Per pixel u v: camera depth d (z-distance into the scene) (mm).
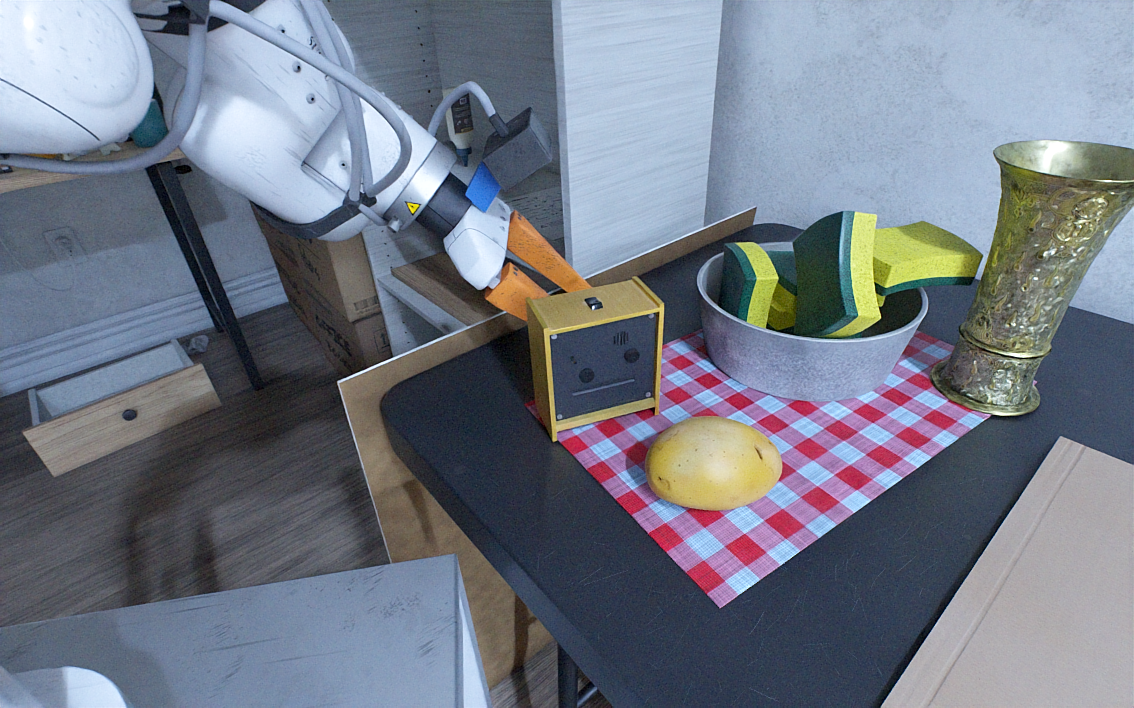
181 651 379
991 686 291
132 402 1605
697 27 742
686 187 854
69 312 1915
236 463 1551
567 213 737
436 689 351
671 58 735
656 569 363
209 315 2176
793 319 509
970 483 408
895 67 668
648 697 300
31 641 390
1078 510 378
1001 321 438
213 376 1905
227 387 1848
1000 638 311
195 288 2123
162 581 1253
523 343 590
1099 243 390
